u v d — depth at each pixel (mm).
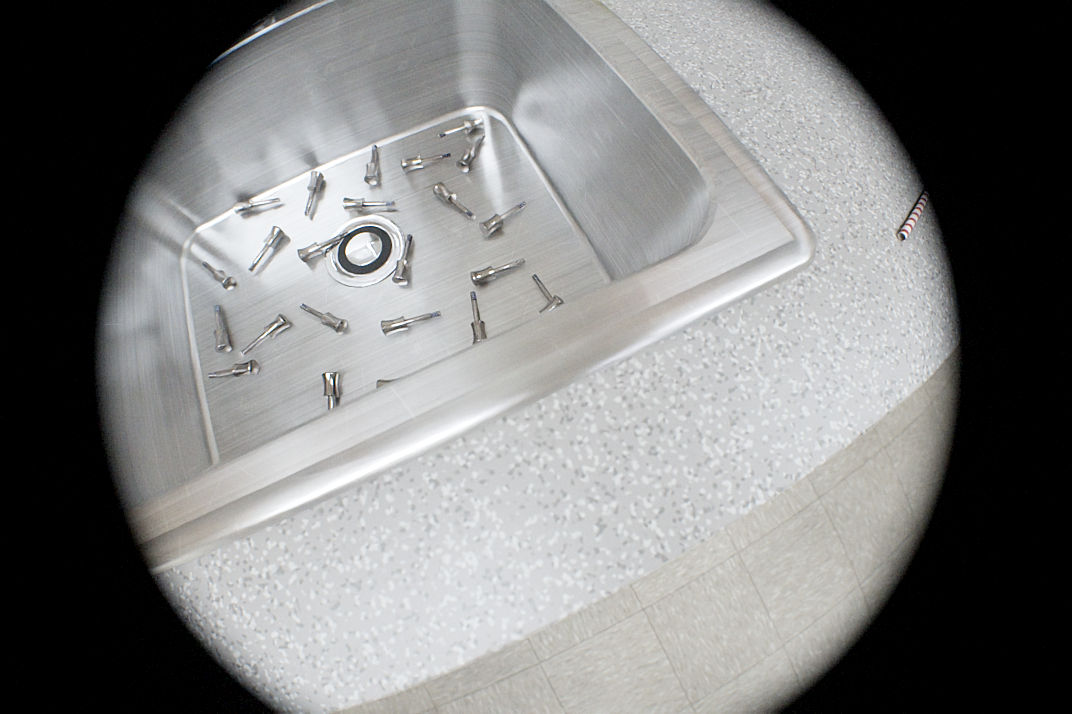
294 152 398
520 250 394
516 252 393
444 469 169
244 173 388
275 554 158
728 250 197
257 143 367
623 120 258
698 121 224
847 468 1025
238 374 348
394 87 388
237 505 161
